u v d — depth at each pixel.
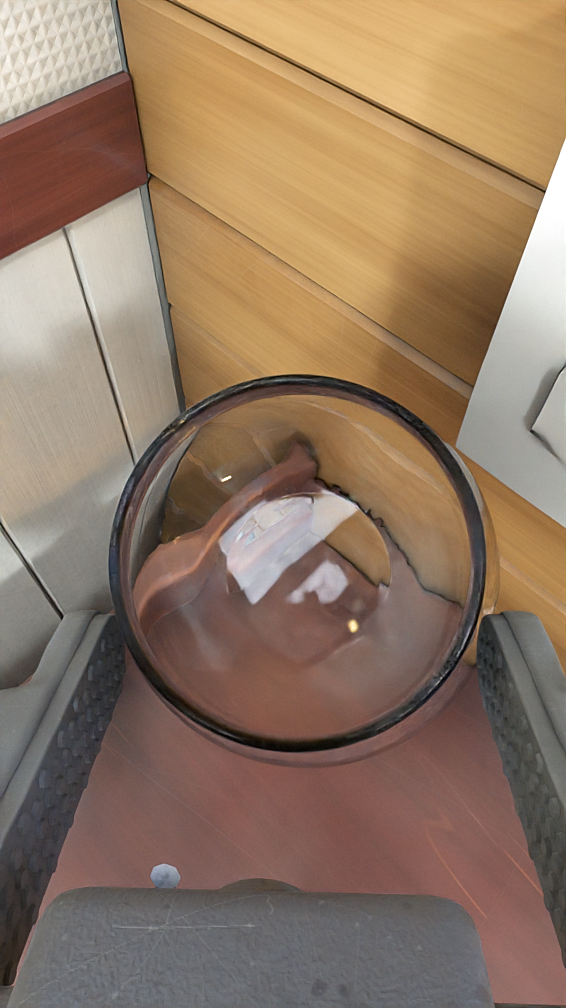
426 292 0.211
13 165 0.239
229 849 0.269
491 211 0.177
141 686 0.303
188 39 0.219
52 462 0.361
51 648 0.132
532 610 0.276
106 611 0.509
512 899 0.261
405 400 0.252
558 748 0.105
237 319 0.305
